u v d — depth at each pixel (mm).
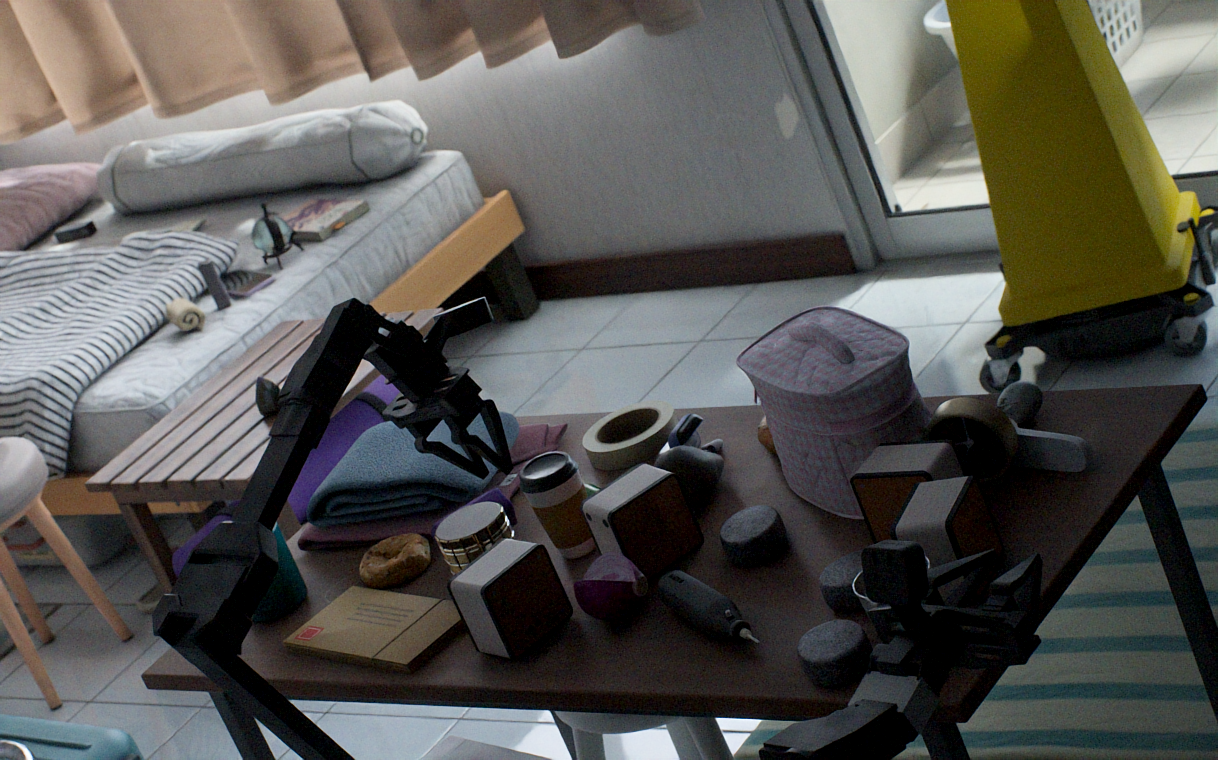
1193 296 4525
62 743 4329
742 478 3042
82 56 6096
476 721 4374
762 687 2627
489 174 5820
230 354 5216
